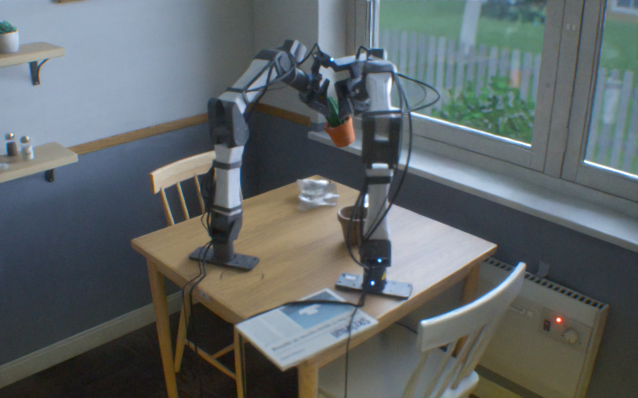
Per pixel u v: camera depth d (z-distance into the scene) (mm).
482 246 1927
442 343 1414
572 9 1853
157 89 2493
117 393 2357
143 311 2748
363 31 2498
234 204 1781
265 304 1635
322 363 1545
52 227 2340
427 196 2293
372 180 1580
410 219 2101
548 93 2000
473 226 2178
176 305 2872
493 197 2049
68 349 2524
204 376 2470
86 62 2246
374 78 1640
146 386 2402
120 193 2513
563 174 2041
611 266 1832
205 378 2458
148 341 2671
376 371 1820
